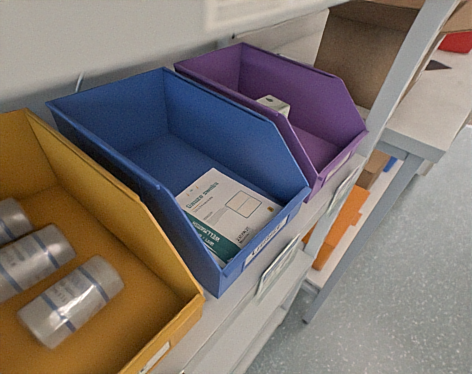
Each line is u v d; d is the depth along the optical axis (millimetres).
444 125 588
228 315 319
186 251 317
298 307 1219
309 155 538
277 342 1114
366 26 537
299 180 397
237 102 437
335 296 1271
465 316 1269
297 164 388
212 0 80
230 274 290
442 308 1281
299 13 118
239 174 477
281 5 106
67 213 392
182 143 530
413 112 619
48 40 56
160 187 276
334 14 552
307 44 886
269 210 404
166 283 329
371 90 588
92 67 64
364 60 567
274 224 339
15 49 53
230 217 391
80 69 63
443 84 741
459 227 1639
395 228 1590
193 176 467
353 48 568
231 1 86
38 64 56
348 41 567
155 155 497
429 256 1475
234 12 89
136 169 287
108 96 421
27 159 378
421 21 408
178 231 303
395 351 1133
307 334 1145
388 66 549
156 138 533
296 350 1100
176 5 73
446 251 1508
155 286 329
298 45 873
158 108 504
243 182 468
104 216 357
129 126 476
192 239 290
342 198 640
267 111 405
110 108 433
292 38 883
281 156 396
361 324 1194
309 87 544
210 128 466
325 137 575
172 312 310
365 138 538
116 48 66
